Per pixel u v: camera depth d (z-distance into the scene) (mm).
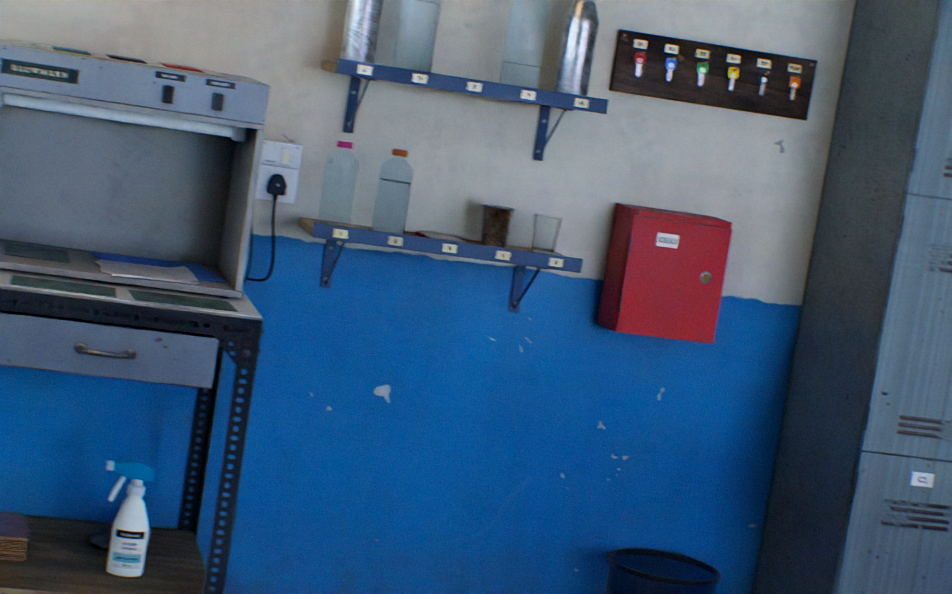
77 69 4139
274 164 4629
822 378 4791
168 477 4707
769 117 4886
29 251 4370
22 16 4502
